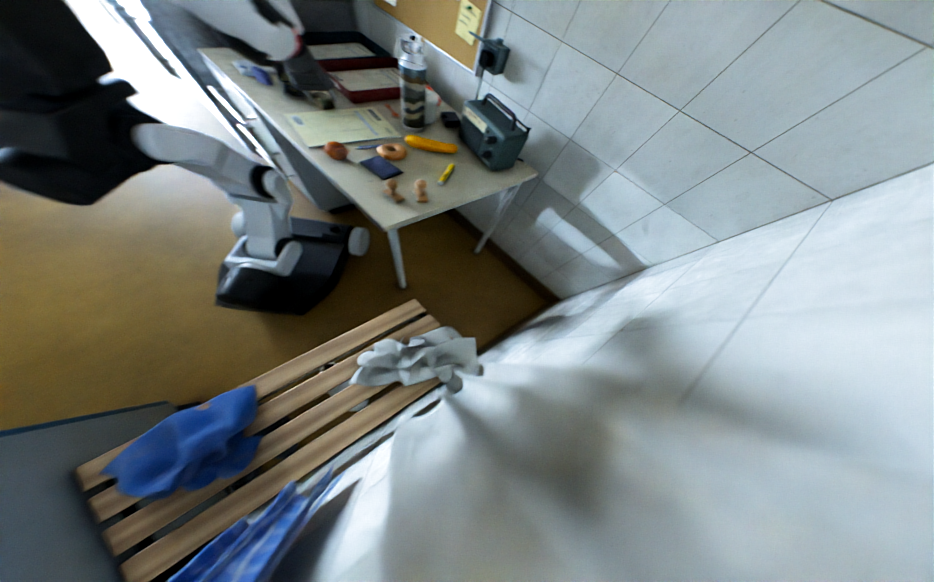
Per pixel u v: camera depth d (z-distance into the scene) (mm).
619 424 155
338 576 271
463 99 973
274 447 630
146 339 1031
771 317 270
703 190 626
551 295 1435
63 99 394
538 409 258
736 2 426
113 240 1189
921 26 340
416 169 779
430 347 815
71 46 357
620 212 819
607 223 879
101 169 442
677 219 711
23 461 511
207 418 629
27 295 1026
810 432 151
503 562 130
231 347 1073
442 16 799
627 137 668
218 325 1103
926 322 174
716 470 105
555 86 711
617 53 574
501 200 1053
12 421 852
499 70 774
